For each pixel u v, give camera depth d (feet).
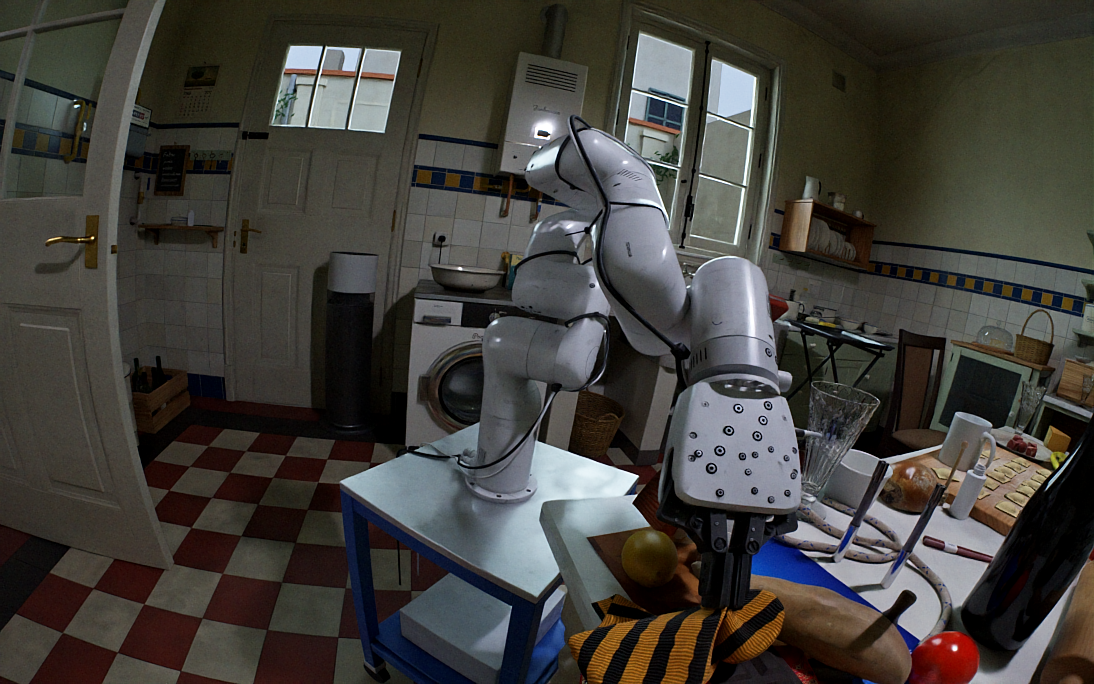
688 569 1.124
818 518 1.358
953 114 6.649
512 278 6.979
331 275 6.177
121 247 5.062
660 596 1.005
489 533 1.891
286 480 4.991
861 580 1.024
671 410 8.173
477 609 2.514
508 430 2.120
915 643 0.704
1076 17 2.712
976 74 5.722
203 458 4.894
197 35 5.032
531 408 2.141
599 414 8.086
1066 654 0.353
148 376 5.884
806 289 9.051
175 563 2.965
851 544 1.229
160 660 1.866
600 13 6.791
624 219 1.277
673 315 1.252
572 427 7.170
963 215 6.836
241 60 5.465
